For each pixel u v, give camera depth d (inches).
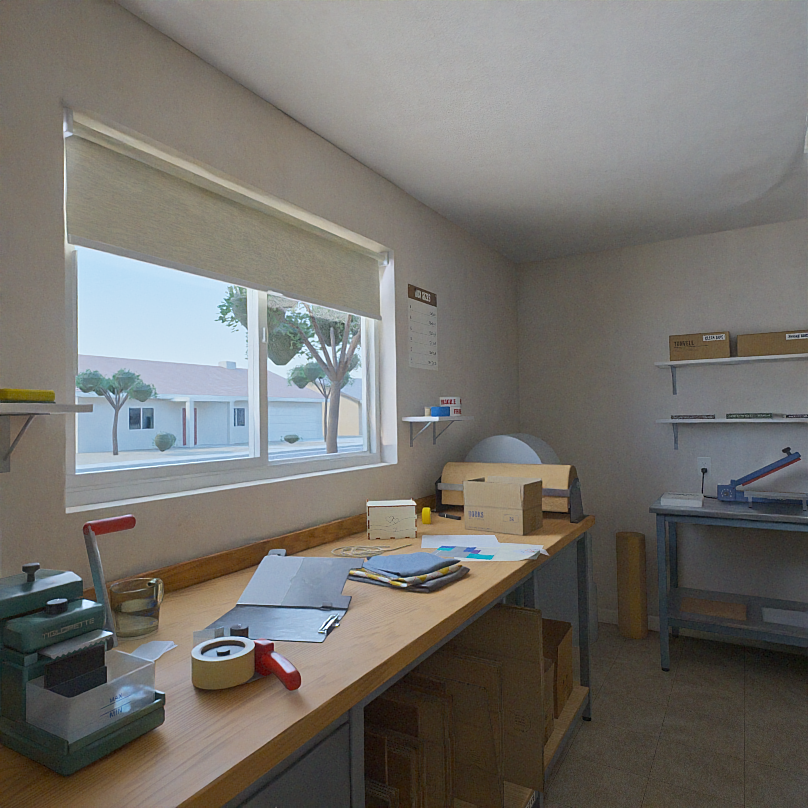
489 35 65.32
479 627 78.42
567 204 117.96
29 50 52.12
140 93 61.55
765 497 117.35
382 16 61.95
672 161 98.87
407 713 63.87
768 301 132.90
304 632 49.24
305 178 84.48
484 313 141.97
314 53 67.98
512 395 157.63
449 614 53.36
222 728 34.47
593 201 116.59
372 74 72.26
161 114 63.70
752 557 133.88
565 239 141.49
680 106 81.26
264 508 75.52
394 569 65.63
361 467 97.01
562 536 86.54
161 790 28.88
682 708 105.99
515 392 159.77
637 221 129.29
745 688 113.39
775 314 132.19
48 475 52.39
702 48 68.53
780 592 131.14
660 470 143.80
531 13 61.93
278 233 82.60
